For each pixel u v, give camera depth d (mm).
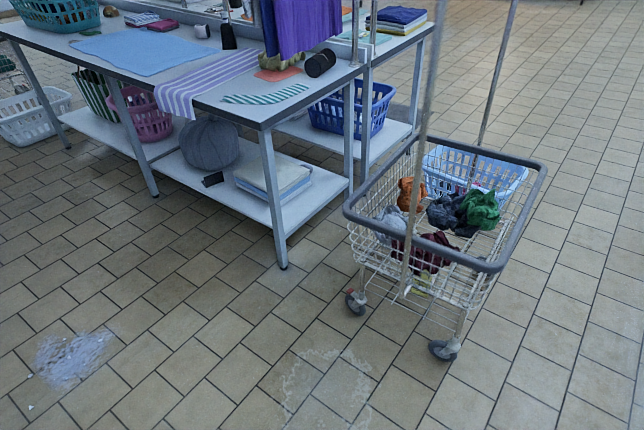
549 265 2124
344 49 1996
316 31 1726
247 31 2325
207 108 1681
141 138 2751
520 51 4646
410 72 4290
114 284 2122
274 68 1907
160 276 2154
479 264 1236
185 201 2661
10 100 3385
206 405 1613
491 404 1581
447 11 6112
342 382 1665
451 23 5622
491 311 1912
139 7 2820
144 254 2288
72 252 2321
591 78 3973
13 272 2217
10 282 2161
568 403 1578
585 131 3188
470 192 1666
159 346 1827
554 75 4070
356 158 2548
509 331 1827
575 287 2008
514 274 2084
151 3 2818
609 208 2463
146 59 2106
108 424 1574
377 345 1791
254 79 1864
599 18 5479
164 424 1564
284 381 1677
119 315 1968
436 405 1583
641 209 2446
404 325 1866
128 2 2866
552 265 2124
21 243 2396
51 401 1654
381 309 1940
